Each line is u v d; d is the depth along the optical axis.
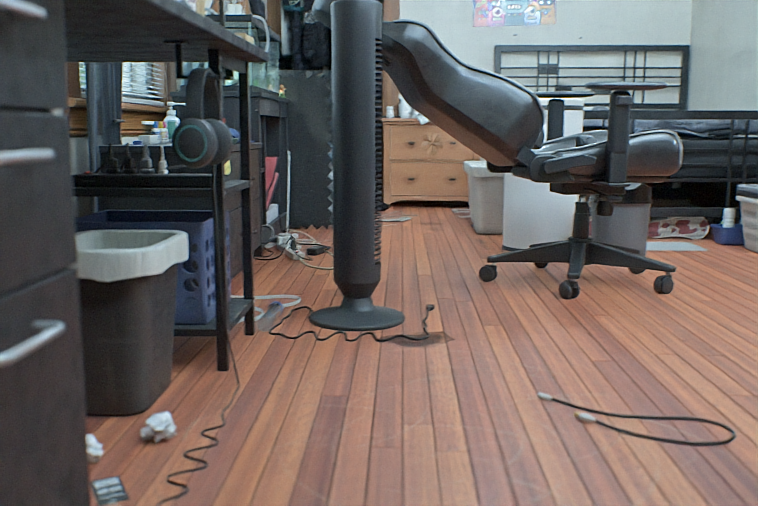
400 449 1.357
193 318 1.810
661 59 5.760
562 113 3.045
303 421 1.486
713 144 3.896
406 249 3.620
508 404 1.580
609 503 1.162
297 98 4.120
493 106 2.463
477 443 1.383
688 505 1.156
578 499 1.174
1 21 0.789
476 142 2.582
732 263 3.256
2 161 0.723
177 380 1.726
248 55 1.836
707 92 5.399
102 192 1.738
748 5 4.768
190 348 1.978
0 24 0.787
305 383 1.708
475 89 2.464
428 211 5.301
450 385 1.696
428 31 2.411
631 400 1.604
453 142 5.420
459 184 5.492
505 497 1.180
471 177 4.300
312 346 1.999
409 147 5.464
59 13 0.922
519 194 3.493
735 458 1.322
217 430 1.441
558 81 5.742
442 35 5.784
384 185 5.508
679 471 1.271
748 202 3.511
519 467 1.285
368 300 2.252
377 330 2.159
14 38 0.816
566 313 2.363
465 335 2.119
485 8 5.743
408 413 1.529
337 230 2.203
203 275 1.796
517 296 2.603
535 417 1.508
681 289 2.723
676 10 5.705
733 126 3.839
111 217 2.050
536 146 2.606
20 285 0.833
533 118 2.482
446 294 2.633
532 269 3.108
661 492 1.203
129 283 1.445
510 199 3.544
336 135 2.166
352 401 1.595
